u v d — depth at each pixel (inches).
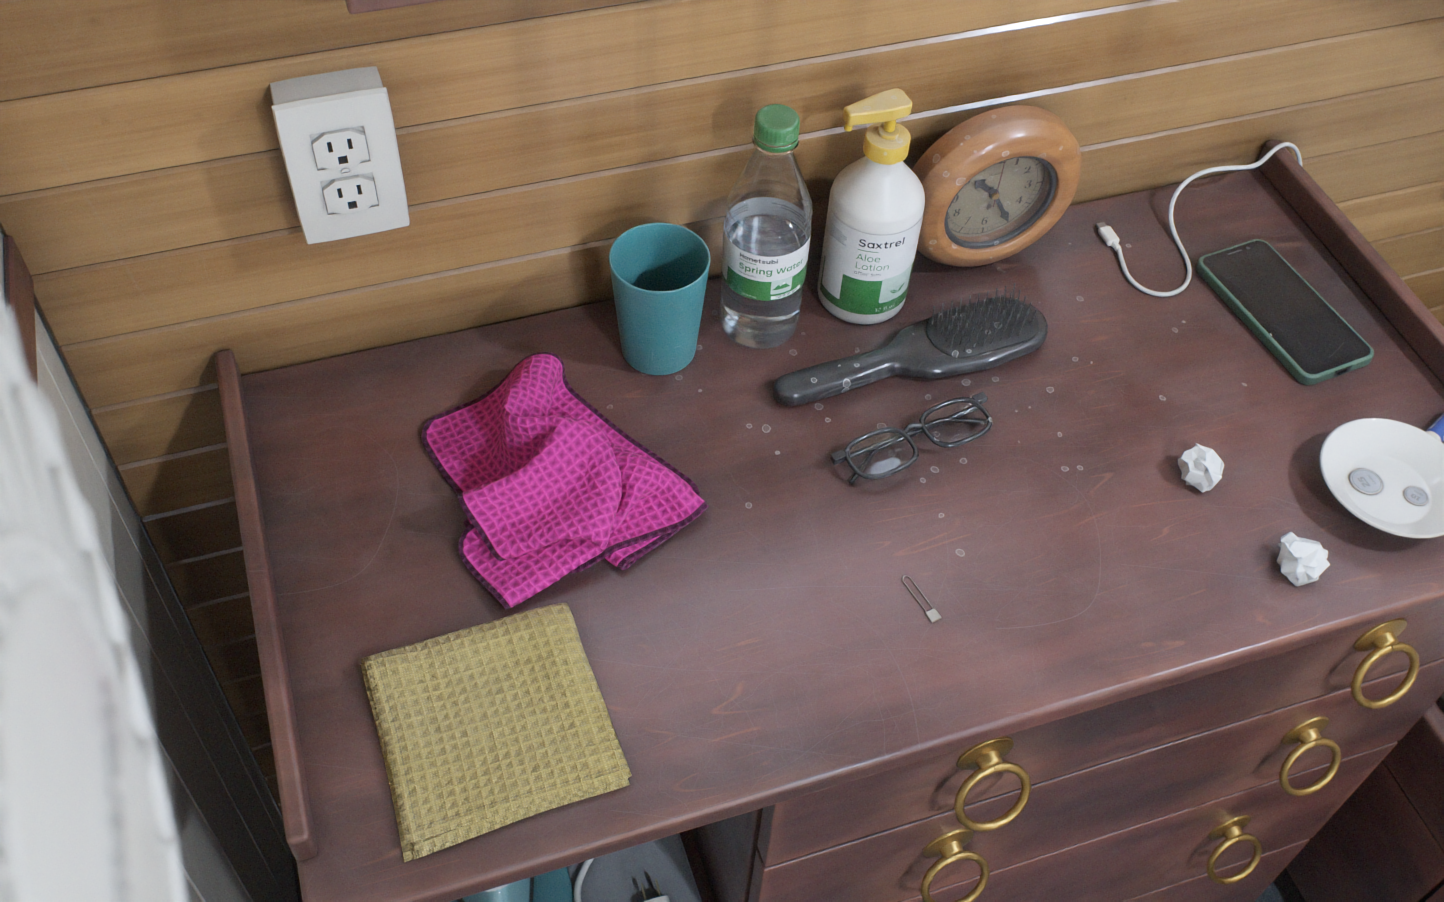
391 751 34.51
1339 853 61.69
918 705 36.27
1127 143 47.53
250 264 39.43
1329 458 41.05
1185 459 40.83
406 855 33.14
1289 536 39.21
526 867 33.26
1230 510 40.68
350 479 40.02
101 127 34.70
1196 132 48.25
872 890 44.30
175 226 37.65
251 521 37.55
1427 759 54.59
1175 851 52.23
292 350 42.43
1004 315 43.94
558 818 33.94
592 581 38.21
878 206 41.07
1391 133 51.83
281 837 62.57
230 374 40.74
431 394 42.12
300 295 40.88
